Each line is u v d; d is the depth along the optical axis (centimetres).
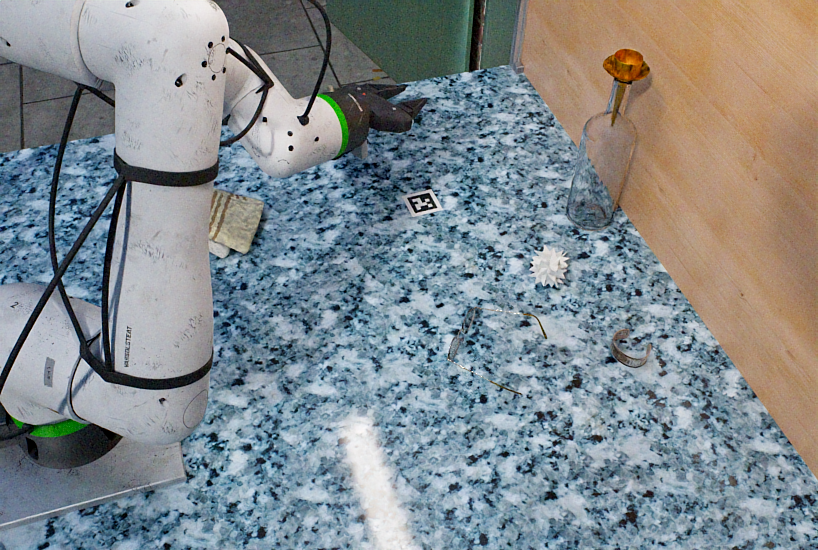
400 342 128.6
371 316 132.0
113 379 89.6
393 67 322.9
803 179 103.6
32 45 78.8
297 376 123.9
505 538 107.4
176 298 87.0
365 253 141.4
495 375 124.8
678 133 127.7
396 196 151.3
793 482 113.7
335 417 119.2
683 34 120.8
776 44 102.8
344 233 144.6
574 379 124.6
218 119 82.1
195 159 81.2
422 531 107.8
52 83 323.2
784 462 115.8
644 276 139.2
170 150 79.4
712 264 126.7
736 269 121.2
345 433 117.5
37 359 94.1
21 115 309.3
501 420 119.5
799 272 108.2
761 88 107.3
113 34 75.7
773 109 106.0
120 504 109.5
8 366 78.7
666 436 118.3
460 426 118.6
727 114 115.1
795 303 110.3
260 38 347.6
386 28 314.8
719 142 118.3
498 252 142.2
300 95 321.0
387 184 153.5
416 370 125.1
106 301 85.1
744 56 109.0
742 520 109.8
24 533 106.5
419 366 125.6
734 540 107.9
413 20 295.3
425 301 134.4
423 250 142.2
